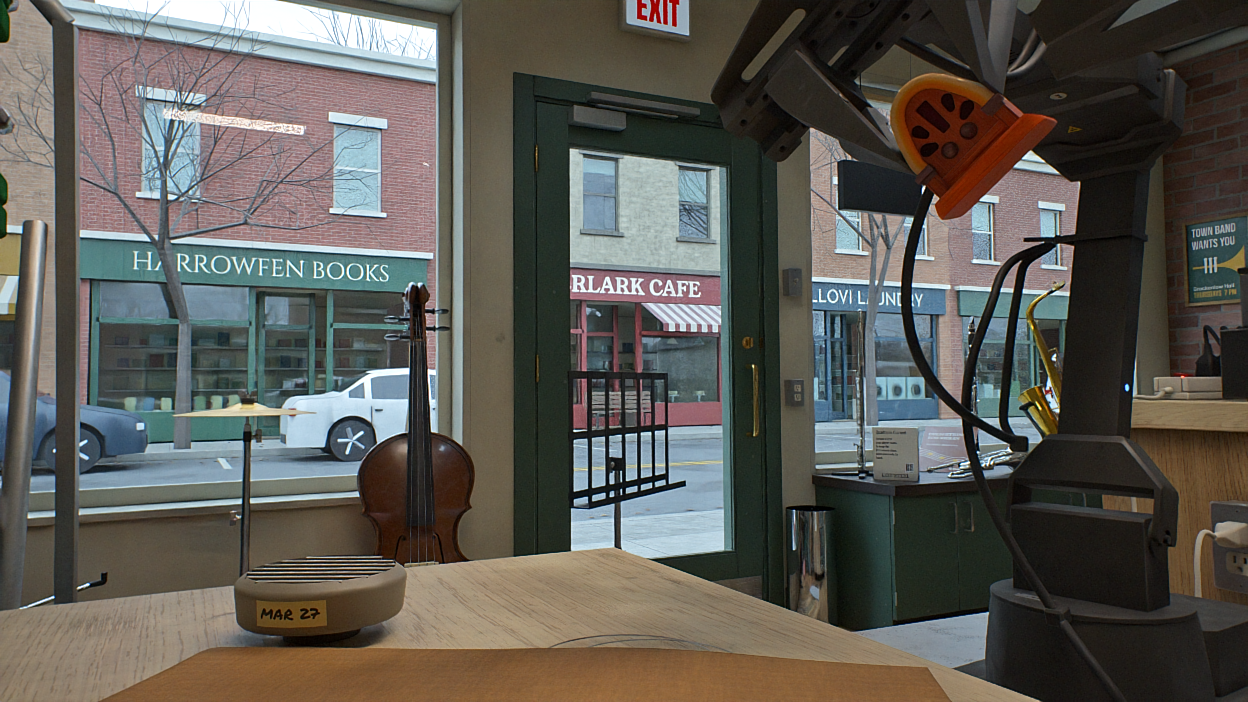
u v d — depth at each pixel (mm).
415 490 2748
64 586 1025
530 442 3243
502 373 3225
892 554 3410
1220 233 4727
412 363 2848
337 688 327
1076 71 312
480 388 3185
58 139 949
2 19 268
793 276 3780
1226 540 1168
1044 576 629
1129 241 645
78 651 400
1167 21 301
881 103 4299
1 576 821
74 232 969
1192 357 4849
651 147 3551
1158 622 562
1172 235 4952
